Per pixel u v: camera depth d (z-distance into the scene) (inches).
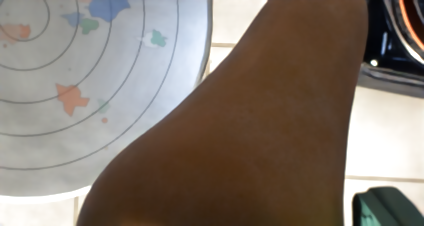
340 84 4.99
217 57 15.57
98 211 4.28
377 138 15.50
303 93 4.73
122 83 10.77
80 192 10.85
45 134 10.82
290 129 4.49
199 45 10.72
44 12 10.78
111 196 4.28
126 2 10.74
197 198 3.95
